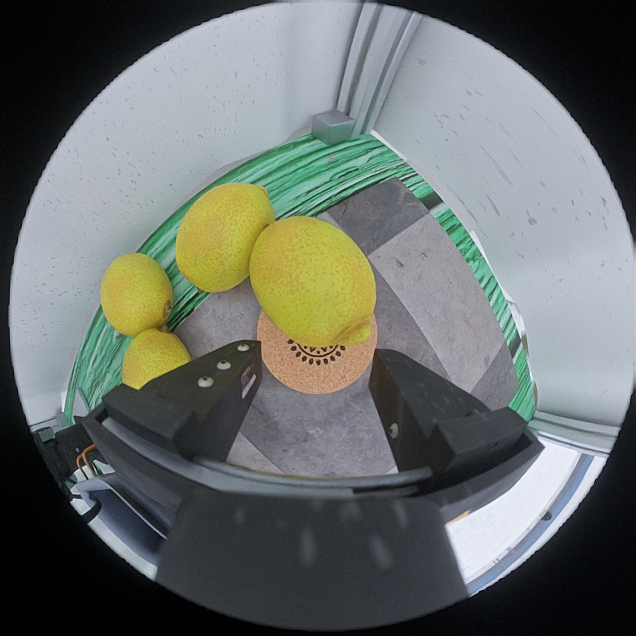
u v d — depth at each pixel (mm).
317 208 192
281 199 189
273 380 174
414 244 199
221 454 54
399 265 195
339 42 55
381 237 195
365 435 179
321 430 175
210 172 180
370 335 176
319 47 62
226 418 63
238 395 77
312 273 104
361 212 195
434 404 63
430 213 206
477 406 58
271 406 172
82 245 87
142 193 117
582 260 68
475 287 205
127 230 134
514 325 214
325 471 171
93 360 144
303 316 109
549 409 182
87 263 112
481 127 94
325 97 153
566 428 110
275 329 168
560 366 144
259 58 55
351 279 107
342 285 105
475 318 202
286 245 107
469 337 199
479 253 213
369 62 76
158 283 128
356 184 200
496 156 109
